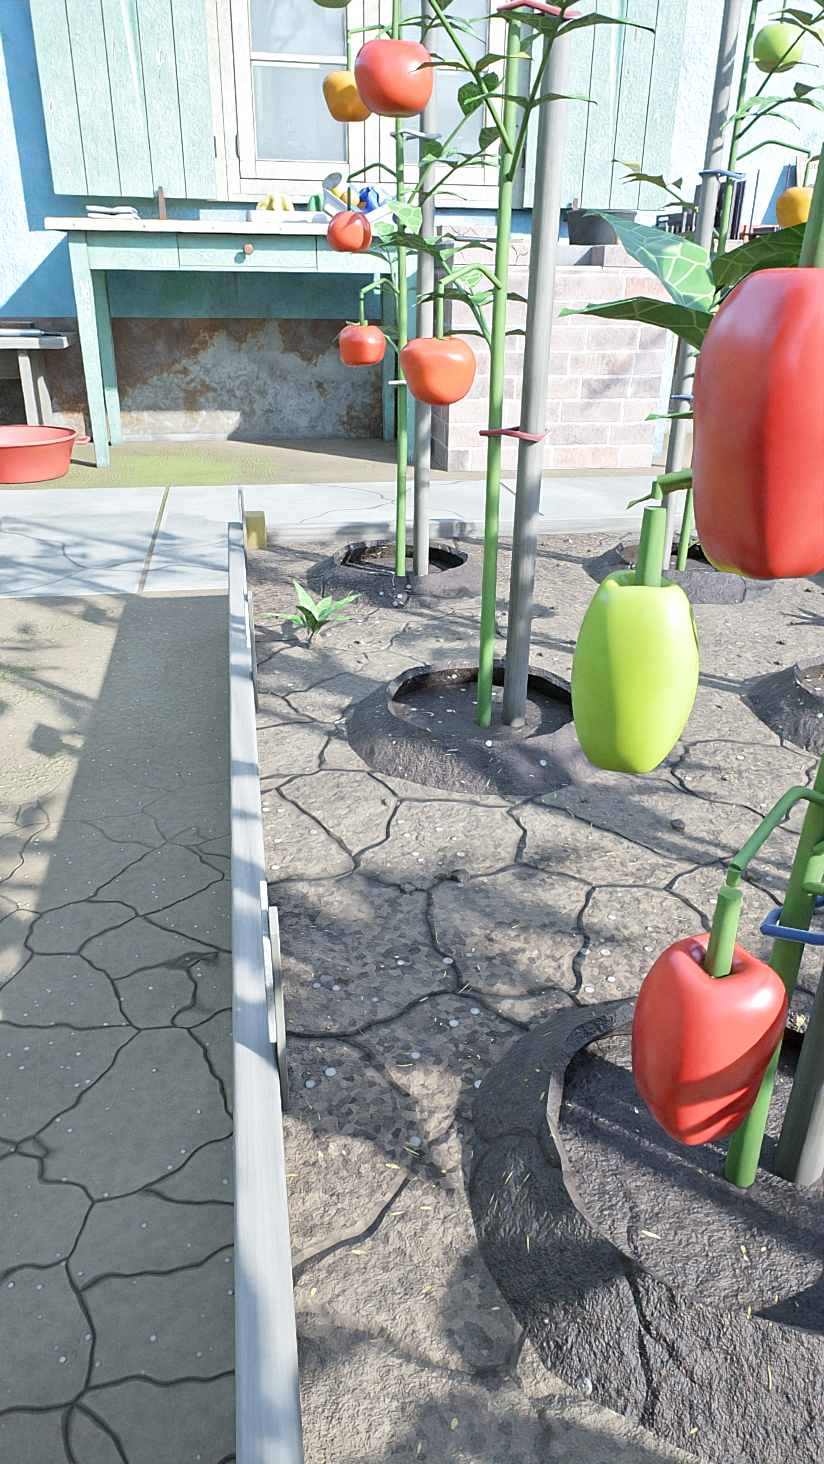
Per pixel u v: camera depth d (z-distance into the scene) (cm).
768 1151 53.4
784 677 110.2
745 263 45.1
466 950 69.5
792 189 128.0
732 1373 40.7
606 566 154.3
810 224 26.7
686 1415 40.5
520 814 87.1
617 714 42.0
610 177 354.3
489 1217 49.2
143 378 365.6
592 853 81.3
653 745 42.8
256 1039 56.4
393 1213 50.0
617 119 346.6
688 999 36.7
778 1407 40.0
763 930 44.2
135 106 319.9
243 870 72.2
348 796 89.6
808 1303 45.5
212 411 375.1
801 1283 46.4
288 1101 55.7
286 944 69.8
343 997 64.8
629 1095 56.9
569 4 61.7
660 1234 48.7
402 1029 62.1
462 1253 48.0
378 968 67.6
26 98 322.2
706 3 345.2
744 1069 36.6
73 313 352.0
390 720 97.3
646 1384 41.4
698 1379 40.9
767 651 125.8
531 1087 54.5
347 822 85.4
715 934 37.0
